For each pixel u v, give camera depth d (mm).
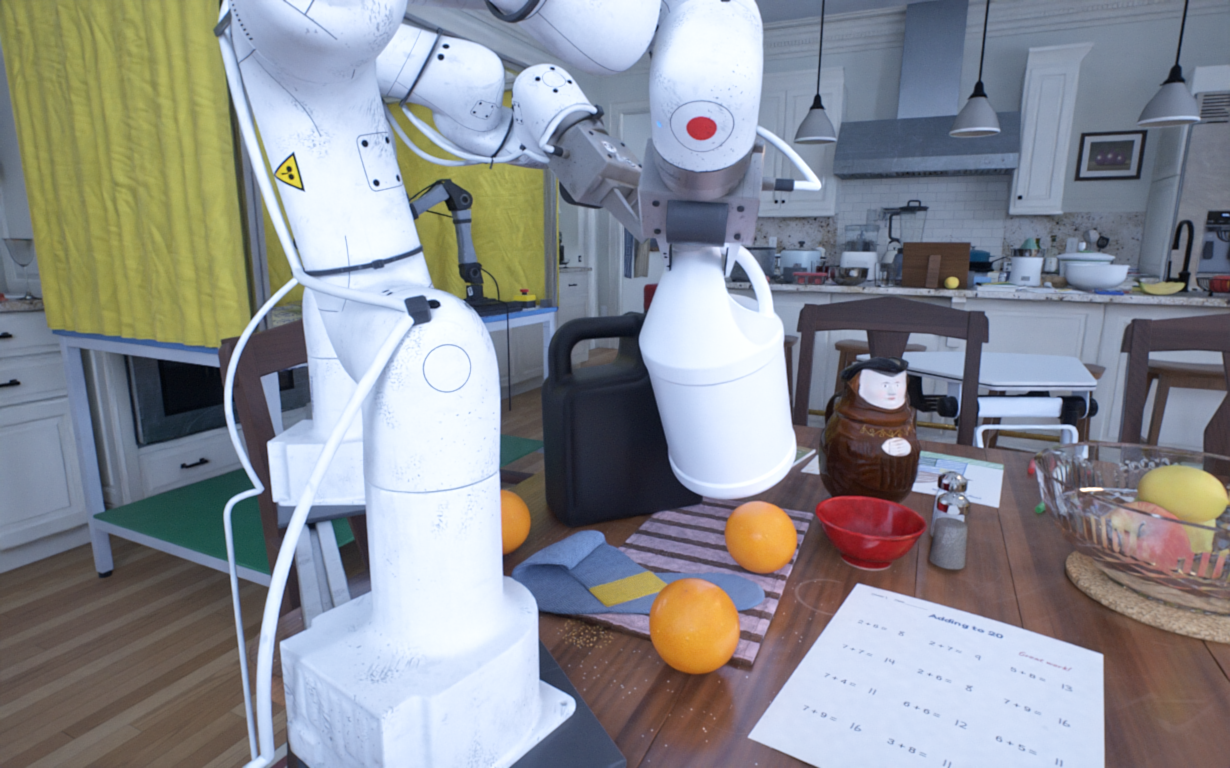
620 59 402
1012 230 5479
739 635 555
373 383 347
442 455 369
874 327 1598
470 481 381
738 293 3866
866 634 620
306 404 3215
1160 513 658
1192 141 4387
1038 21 5165
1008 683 551
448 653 386
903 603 673
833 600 682
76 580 2224
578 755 411
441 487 372
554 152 711
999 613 661
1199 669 576
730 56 415
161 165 1696
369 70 420
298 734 391
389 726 342
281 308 2714
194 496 2354
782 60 6018
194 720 1582
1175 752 481
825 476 888
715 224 525
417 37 738
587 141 717
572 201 764
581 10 375
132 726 1561
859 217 5964
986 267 5132
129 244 1800
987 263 5114
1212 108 4322
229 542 803
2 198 2532
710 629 532
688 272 646
